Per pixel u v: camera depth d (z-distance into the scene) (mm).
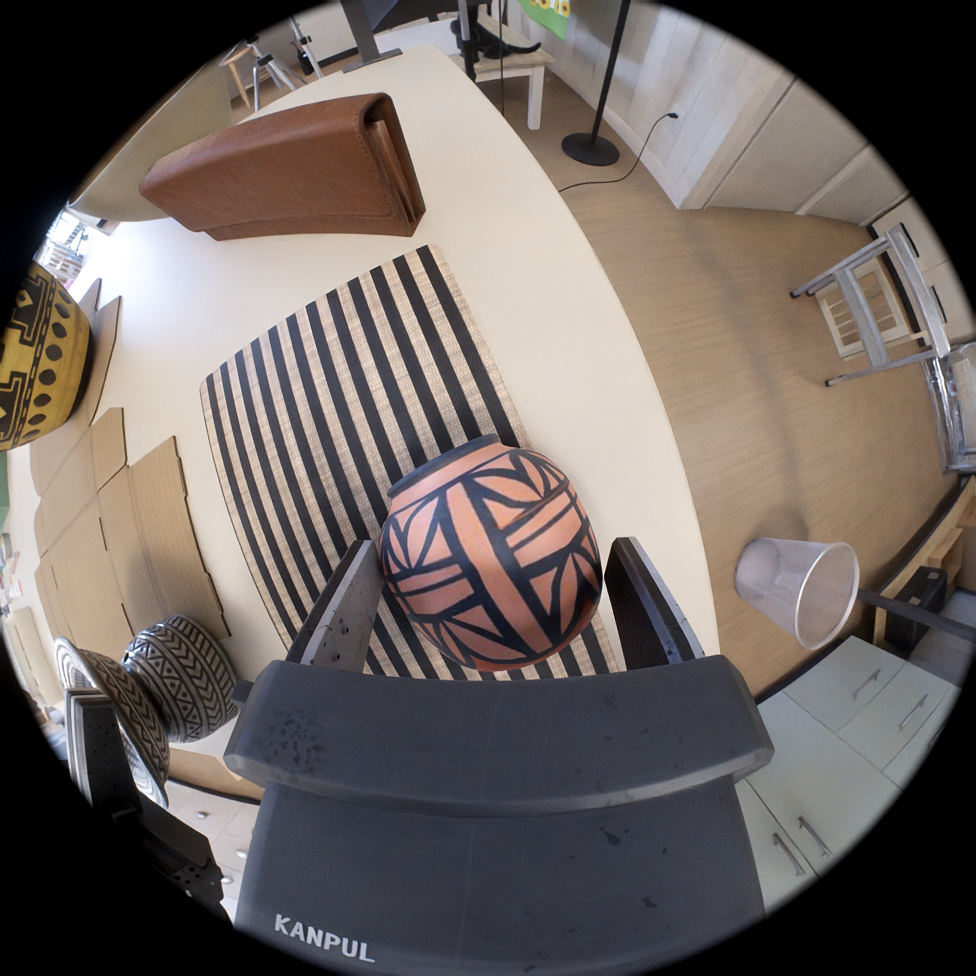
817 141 399
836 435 918
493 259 172
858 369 899
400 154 117
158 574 184
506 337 173
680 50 352
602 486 173
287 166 99
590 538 115
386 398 174
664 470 172
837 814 298
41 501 197
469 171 170
